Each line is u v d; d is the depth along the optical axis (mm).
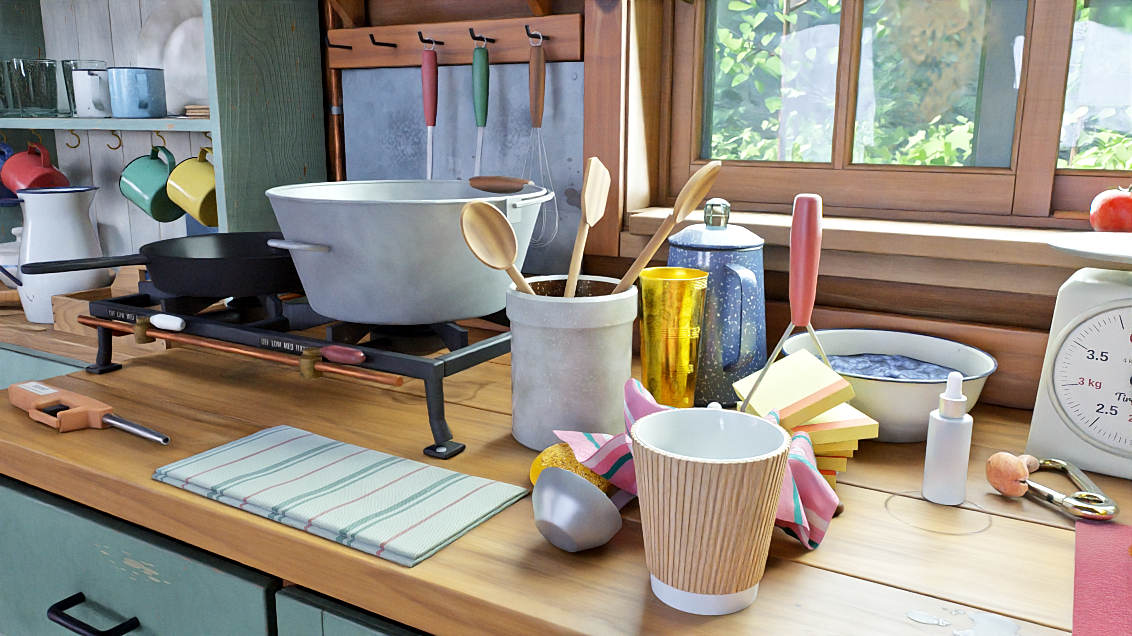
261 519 692
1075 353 786
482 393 1015
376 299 873
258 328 939
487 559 631
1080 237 862
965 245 946
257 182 1331
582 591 589
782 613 564
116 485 773
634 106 1179
